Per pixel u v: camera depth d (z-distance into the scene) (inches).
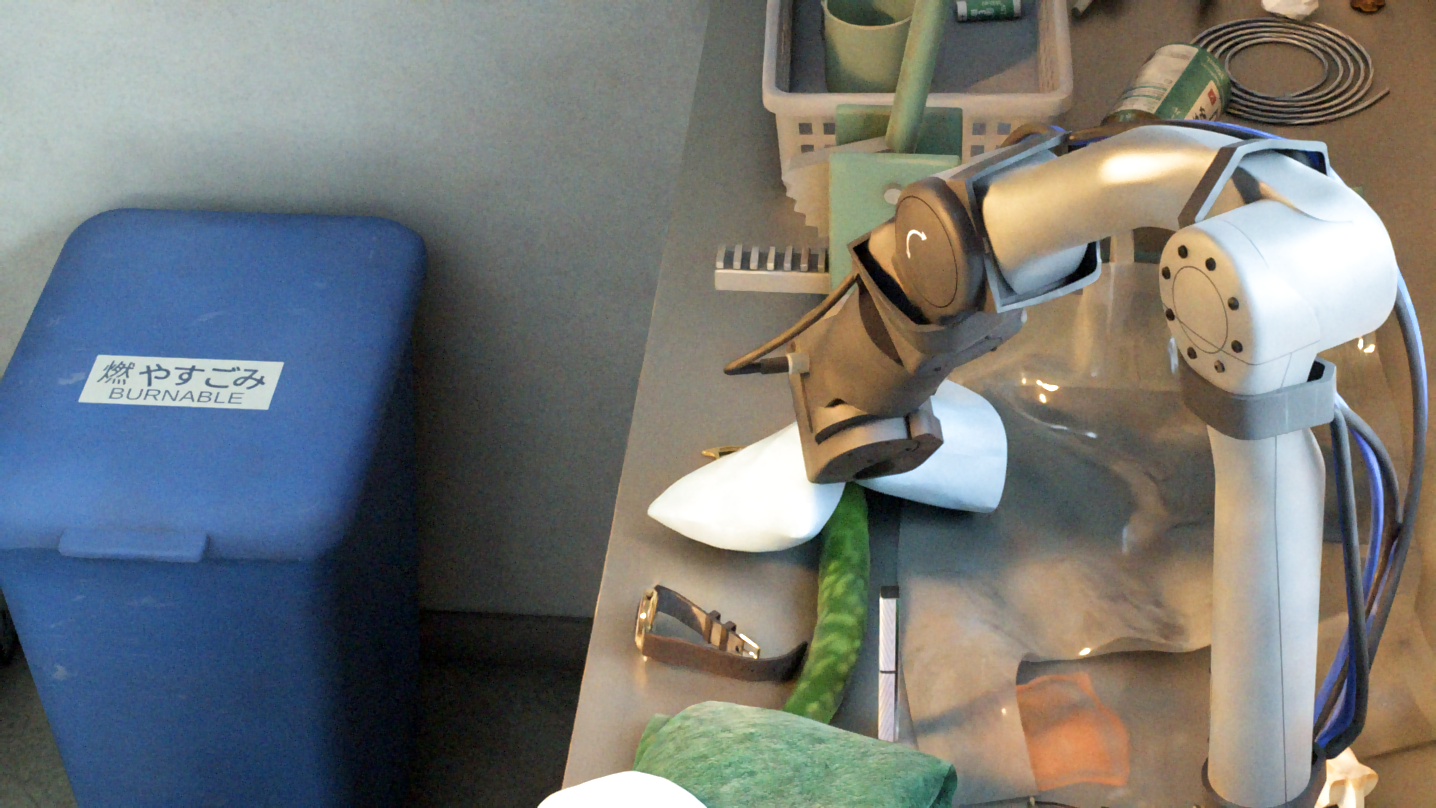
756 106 83.90
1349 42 85.77
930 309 54.59
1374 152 81.25
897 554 68.64
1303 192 45.97
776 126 83.05
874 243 56.24
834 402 61.19
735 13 87.94
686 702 64.96
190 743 93.42
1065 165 50.17
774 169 81.36
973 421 67.75
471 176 98.60
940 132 72.57
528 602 110.29
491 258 100.62
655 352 74.96
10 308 104.00
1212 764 51.61
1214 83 80.35
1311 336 45.42
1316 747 52.32
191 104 97.90
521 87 96.24
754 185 80.77
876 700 64.85
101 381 90.85
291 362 91.42
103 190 100.43
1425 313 75.41
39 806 106.90
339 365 91.40
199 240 96.74
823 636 65.01
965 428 67.51
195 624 89.72
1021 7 87.56
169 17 95.88
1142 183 48.13
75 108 98.45
